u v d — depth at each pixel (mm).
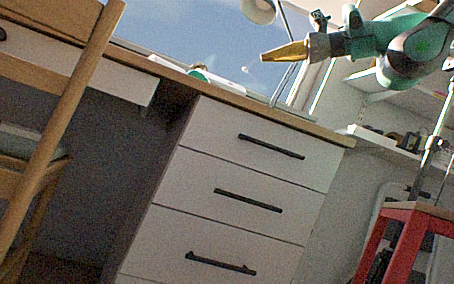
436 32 612
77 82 563
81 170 1259
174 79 705
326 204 1505
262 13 1111
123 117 1290
